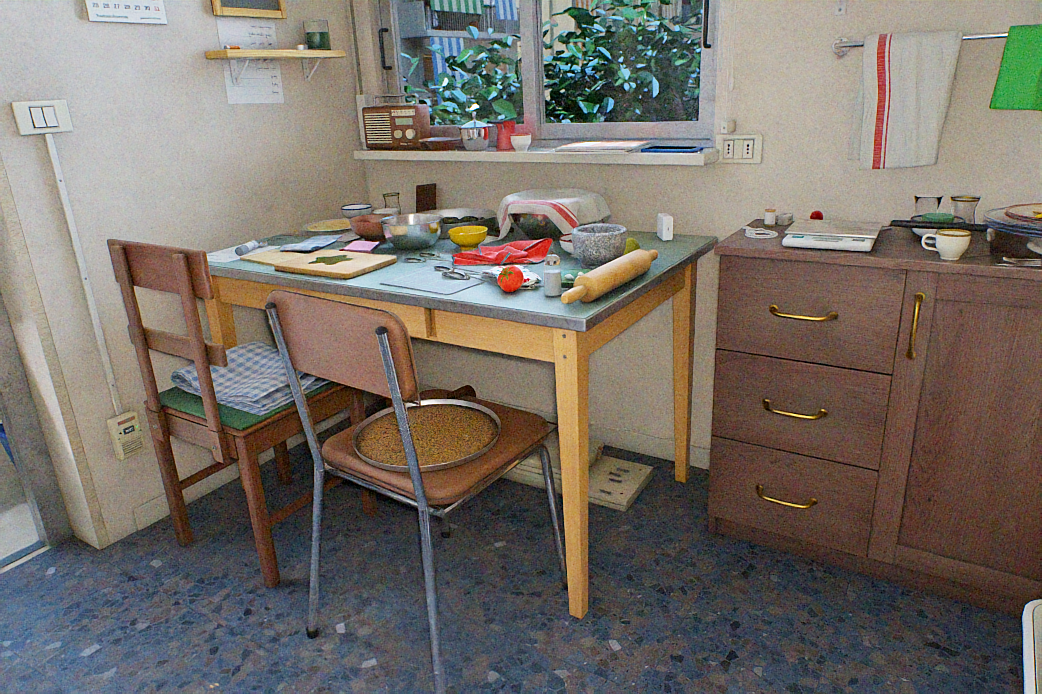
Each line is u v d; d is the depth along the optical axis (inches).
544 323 55.77
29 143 67.96
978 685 56.83
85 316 74.59
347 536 79.84
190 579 74.01
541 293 60.64
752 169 75.95
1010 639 61.16
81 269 73.16
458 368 107.42
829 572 70.35
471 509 83.75
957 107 64.78
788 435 68.18
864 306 60.99
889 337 60.70
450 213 94.44
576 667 60.51
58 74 69.19
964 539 62.83
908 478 63.77
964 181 66.23
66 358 73.60
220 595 71.42
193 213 83.14
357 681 60.20
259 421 67.84
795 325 64.61
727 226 79.25
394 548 77.35
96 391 76.67
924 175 67.78
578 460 60.32
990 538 61.65
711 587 69.11
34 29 66.95
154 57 76.73
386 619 67.07
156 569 75.86
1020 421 57.68
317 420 73.96
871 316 60.94
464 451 58.23
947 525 63.23
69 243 72.24
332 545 78.39
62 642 66.23
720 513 74.80
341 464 59.08
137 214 77.64
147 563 76.92
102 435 77.91
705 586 69.29
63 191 70.67
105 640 66.21
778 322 65.35
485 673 60.37
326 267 70.56
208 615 68.74
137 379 80.34
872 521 67.21
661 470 89.98
